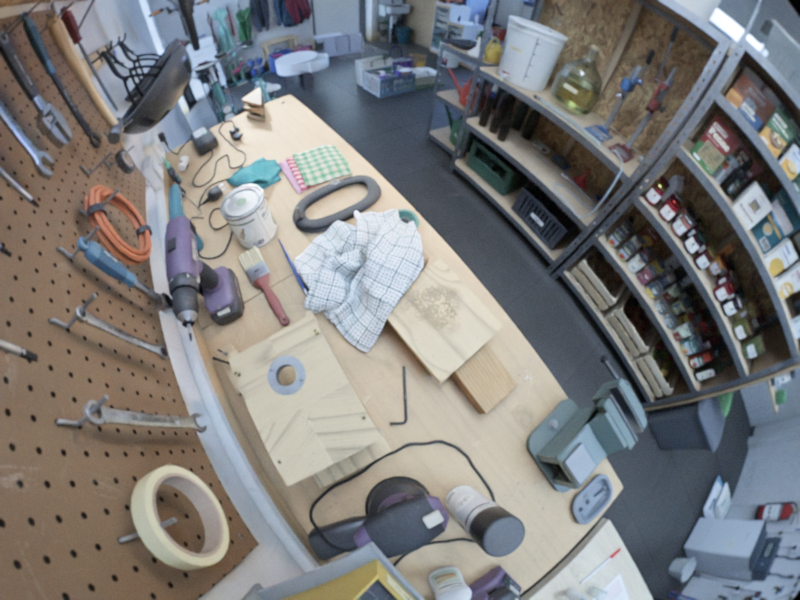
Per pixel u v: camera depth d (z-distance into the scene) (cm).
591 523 39.1
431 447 47.6
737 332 60.3
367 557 22.0
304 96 255.4
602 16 64.8
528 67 100.5
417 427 49.1
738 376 63.2
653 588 67.3
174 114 140.5
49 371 11.5
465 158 195.1
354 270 58.0
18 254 10.0
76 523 6.7
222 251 63.0
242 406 48.9
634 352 129.2
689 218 72.3
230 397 49.4
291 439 33.9
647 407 127.7
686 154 57.0
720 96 29.2
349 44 313.2
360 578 18.8
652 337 124.0
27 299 10.7
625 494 109.3
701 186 76.8
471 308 53.4
